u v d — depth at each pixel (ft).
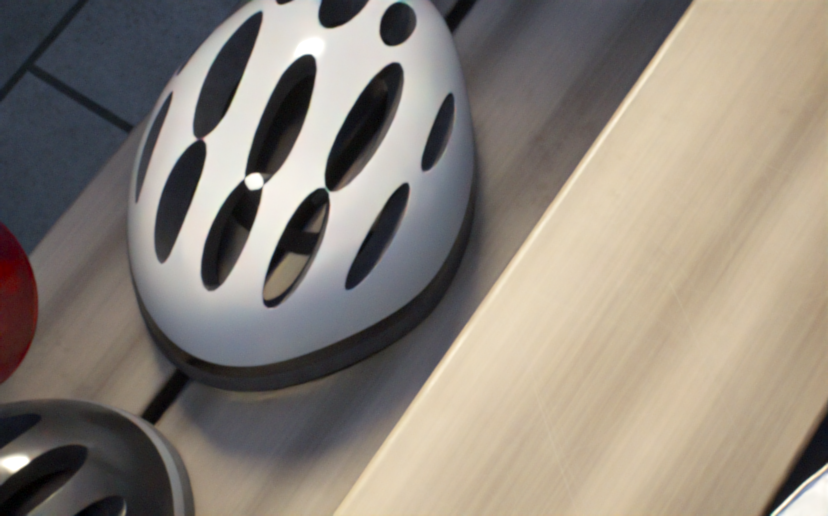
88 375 2.822
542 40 3.059
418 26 2.661
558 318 1.838
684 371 1.809
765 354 1.814
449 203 2.685
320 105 2.531
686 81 1.953
